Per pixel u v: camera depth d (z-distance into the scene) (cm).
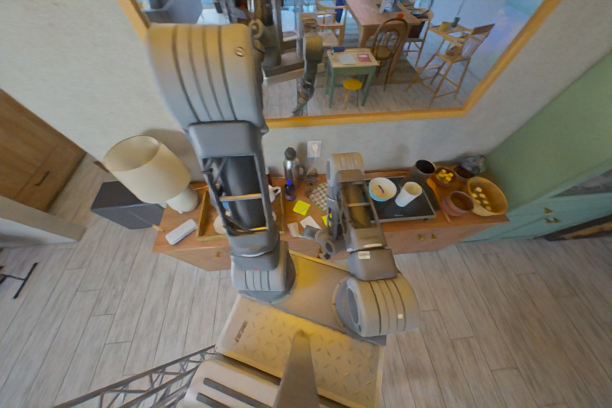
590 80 78.9
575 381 132.0
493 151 118.9
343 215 51.3
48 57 60.5
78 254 178.3
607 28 67.0
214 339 144.9
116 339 145.1
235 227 32.3
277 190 116.9
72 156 223.3
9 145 174.0
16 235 162.6
